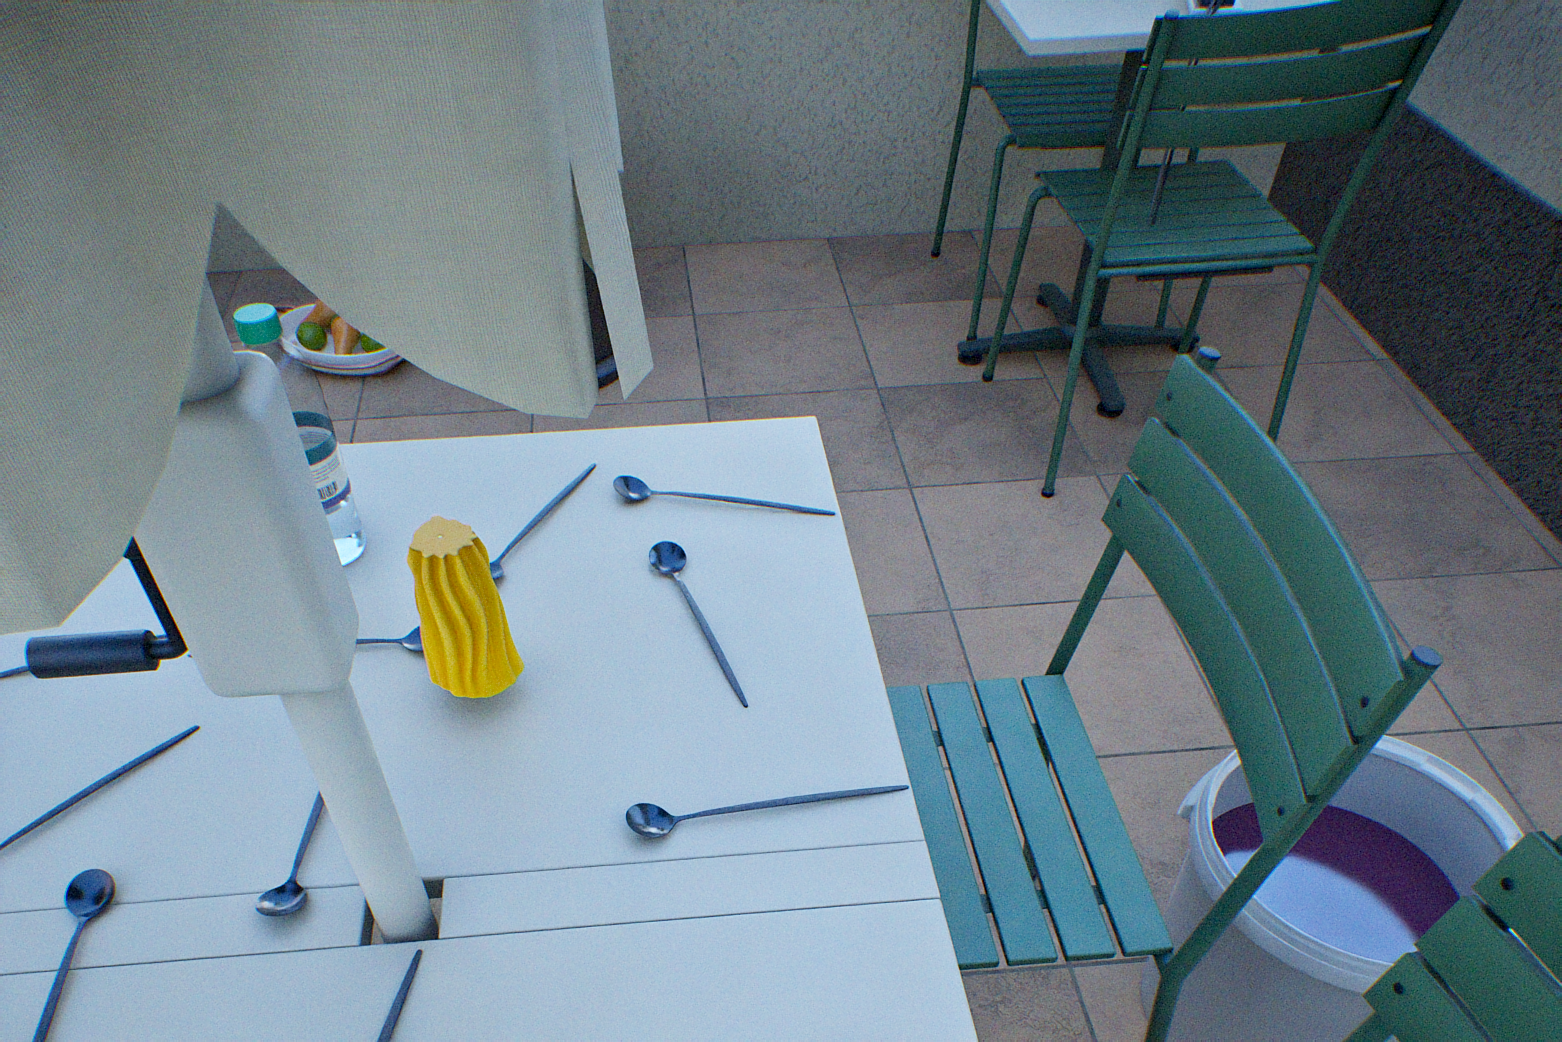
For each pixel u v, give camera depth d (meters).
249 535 0.519
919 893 0.795
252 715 0.916
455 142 0.321
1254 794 0.991
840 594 1.003
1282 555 0.983
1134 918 1.149
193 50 0.300
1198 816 1.346
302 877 0.811
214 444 0.483
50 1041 0.731
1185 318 2.846
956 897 1.168
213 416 0.479
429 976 0.757
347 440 2.545
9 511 0.304
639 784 0.863
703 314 2.893
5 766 0.885
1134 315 2.858
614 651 0.960
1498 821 1.324
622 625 0.981
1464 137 2.471
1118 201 1.960
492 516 1.082
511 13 0.305
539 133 0.327
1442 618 2.116
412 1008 0.742
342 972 0.760
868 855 0.817
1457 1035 0.795
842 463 2.463
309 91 0.312
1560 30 2.272
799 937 0.772
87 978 0.760
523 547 1.051
